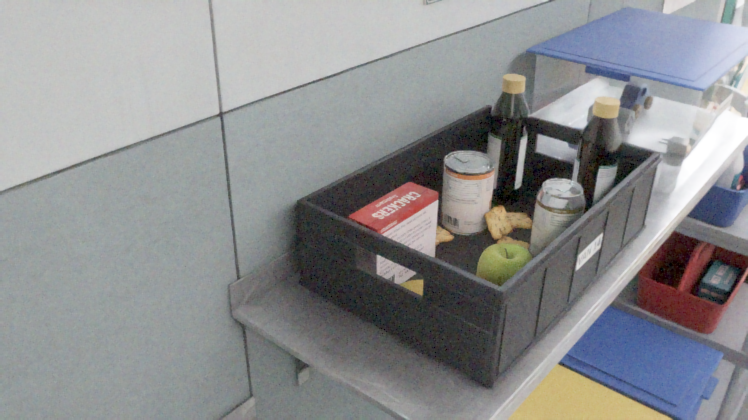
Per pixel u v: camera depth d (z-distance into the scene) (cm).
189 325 84.5
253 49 78.2
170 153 73.9
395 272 90.4
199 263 82.4
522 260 86.5
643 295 199.2
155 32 67.6
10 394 67.8
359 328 86.3
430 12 102.5
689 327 193.8
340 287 87.0
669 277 216.1
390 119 103.4
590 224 84.0
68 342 71.3
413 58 102.9
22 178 61.8
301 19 82.5
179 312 82.5
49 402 71.8
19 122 59.9
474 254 99.2
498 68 124.3
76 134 64.6
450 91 114.1
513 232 104.7
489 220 102.4
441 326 77.5
